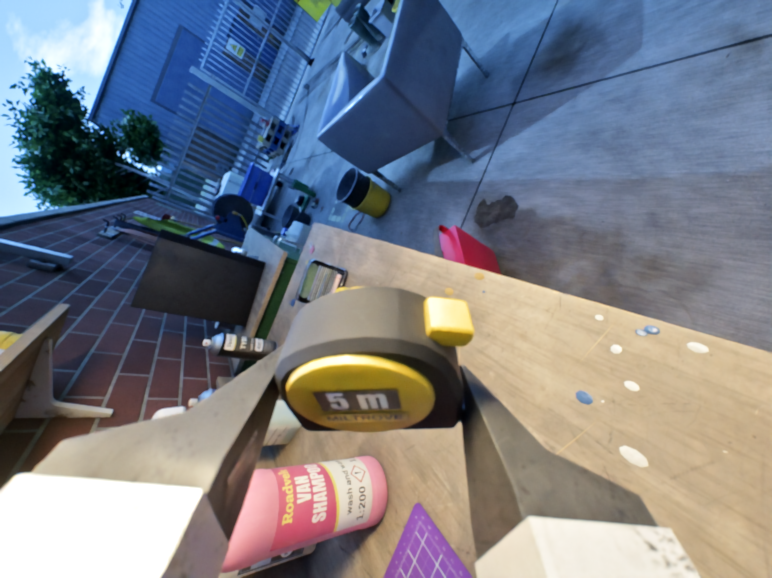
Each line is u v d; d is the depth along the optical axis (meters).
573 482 0.078
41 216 1.752
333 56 5.195
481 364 0.351
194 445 0.071
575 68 1.352
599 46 1.293
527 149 1.422
